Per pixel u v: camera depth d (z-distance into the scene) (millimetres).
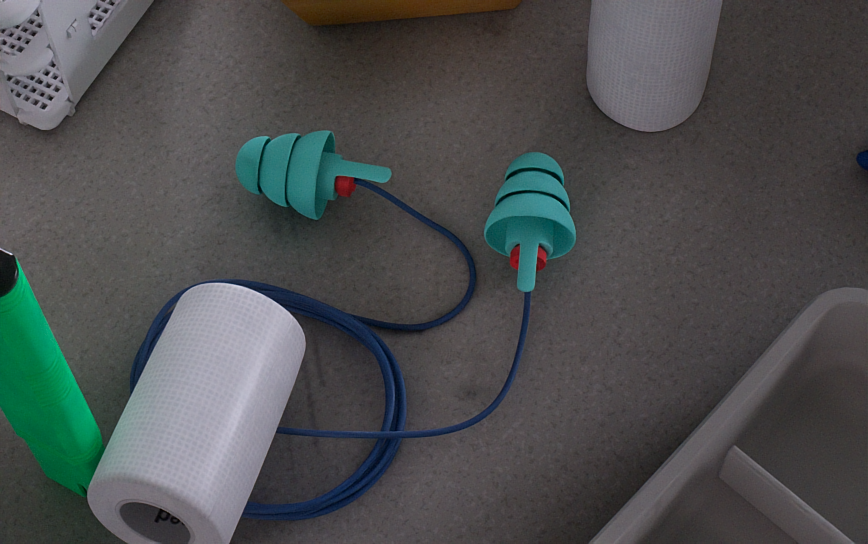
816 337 455
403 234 525
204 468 426
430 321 500
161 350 461
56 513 482
